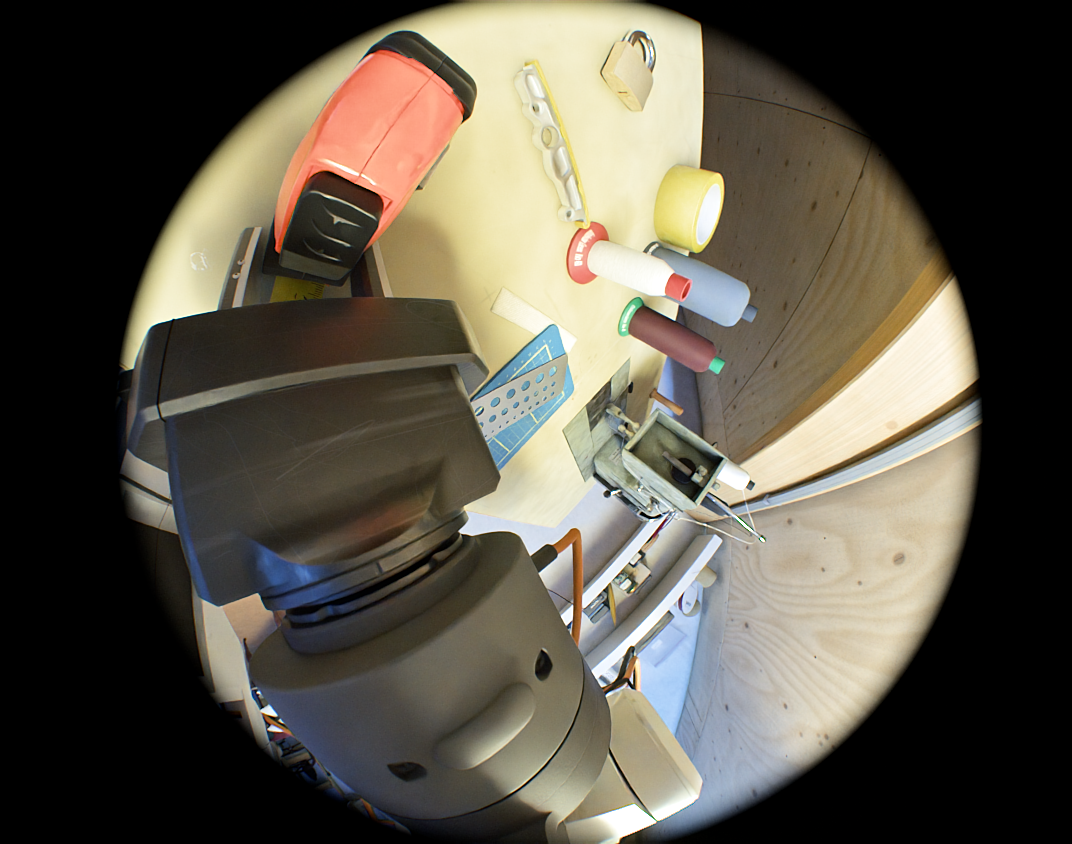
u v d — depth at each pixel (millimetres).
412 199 96
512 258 164
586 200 169
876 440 232
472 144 92
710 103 561
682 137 174
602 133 129
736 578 811
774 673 394
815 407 329
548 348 254
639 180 187
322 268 53
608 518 1413
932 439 127
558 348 266
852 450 286
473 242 137
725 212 849
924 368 119
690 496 388
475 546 66
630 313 323
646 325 315
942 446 128
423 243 117
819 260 389
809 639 333
